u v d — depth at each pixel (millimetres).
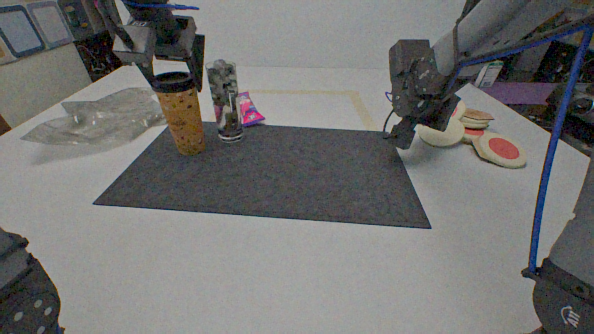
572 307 204
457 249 384
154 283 331
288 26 997
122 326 291
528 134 673
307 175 508
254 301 316
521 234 410
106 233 391
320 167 530
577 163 573
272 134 631
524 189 497
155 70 1009
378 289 332
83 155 549
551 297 219
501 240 400
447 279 346
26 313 187
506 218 436
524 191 493
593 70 1218
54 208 428
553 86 1224
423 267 359
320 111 752
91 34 1203
